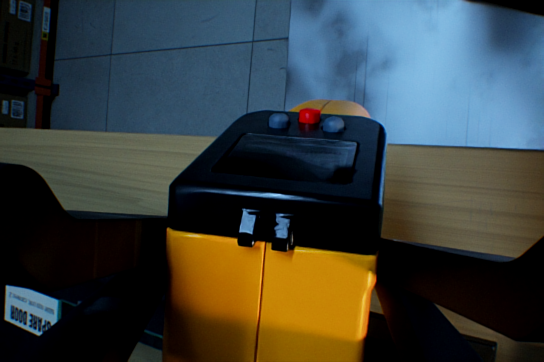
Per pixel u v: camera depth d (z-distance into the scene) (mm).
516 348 261
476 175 272
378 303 303
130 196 430
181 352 98
